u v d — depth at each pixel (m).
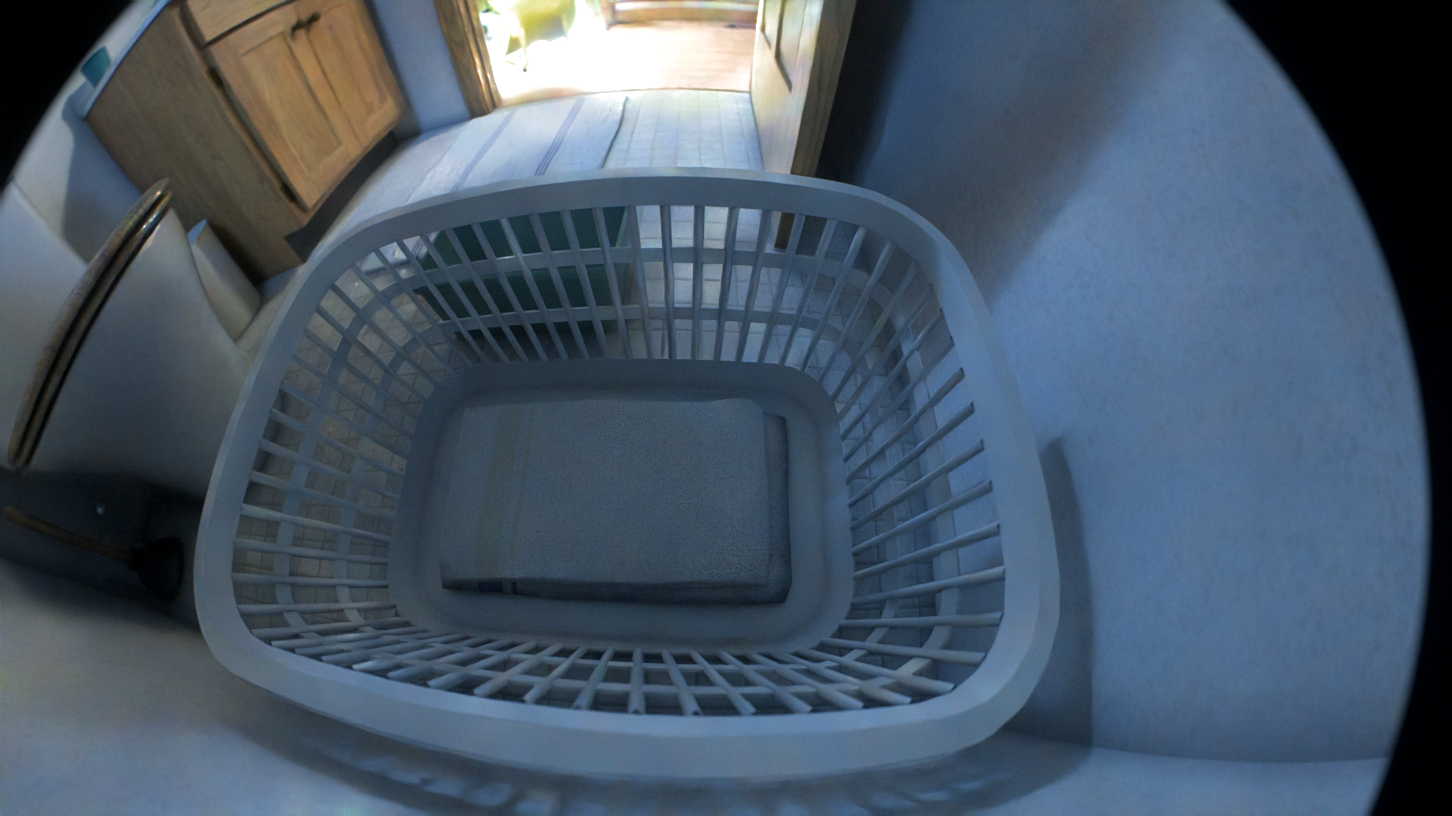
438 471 0.480
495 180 0.668
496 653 0.308
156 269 0.162
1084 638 0.213
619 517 0.415
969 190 0.298
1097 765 0.148
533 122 0.760
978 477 0.366
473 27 0.534
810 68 0.288
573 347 0.533
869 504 0.472
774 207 0.284
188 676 0.195
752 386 0.500
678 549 0.406
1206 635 0.106
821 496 0.469
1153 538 0.157
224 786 0.092
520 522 0.413
